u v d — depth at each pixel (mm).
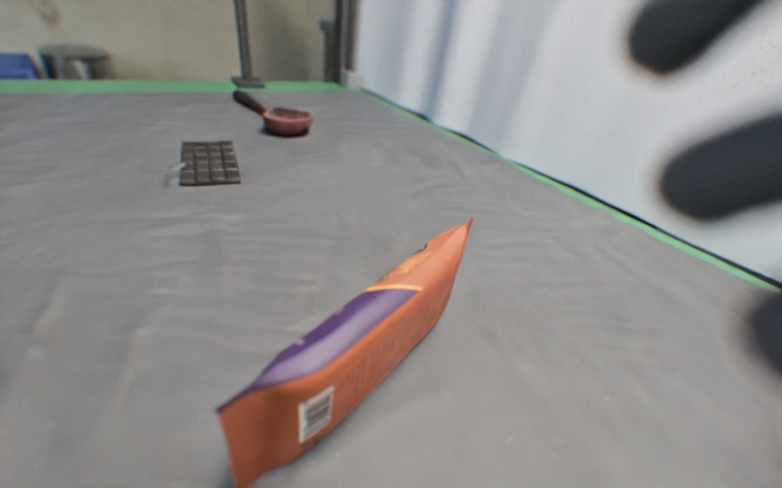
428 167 533
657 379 252
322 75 2644
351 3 846
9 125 463
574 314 299
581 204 492
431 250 221
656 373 257
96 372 203
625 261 381
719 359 277
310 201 398
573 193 524
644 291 340
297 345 150
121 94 632
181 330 234
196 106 631
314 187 430
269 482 164
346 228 363
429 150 597
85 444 173
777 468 209
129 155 437
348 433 190
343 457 179
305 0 2546
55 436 174
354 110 746
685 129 424
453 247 228
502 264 346
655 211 467
